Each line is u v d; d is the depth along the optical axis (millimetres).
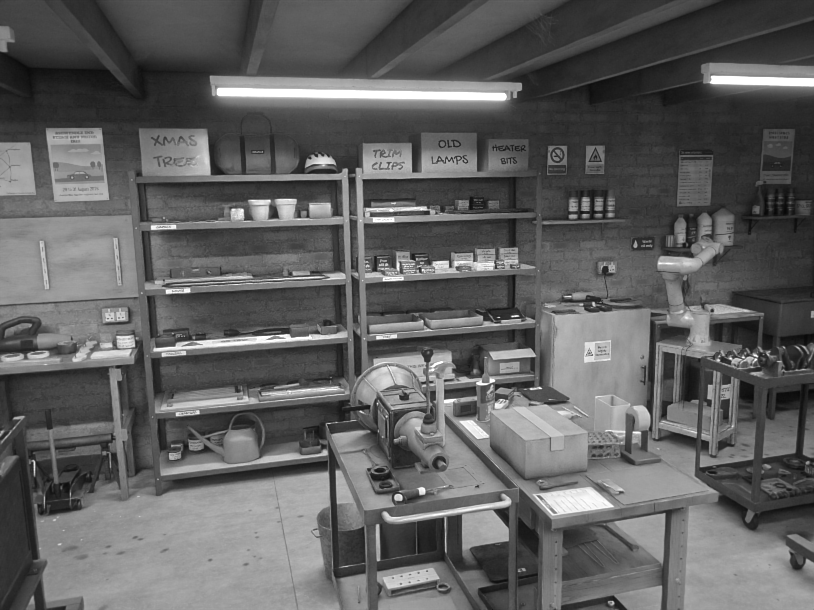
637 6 2205
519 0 2594
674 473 2342
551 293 4917
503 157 4238
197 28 2948
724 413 5014
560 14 2691
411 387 2588
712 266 5255
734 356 3606
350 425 2763
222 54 3532
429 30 2398
